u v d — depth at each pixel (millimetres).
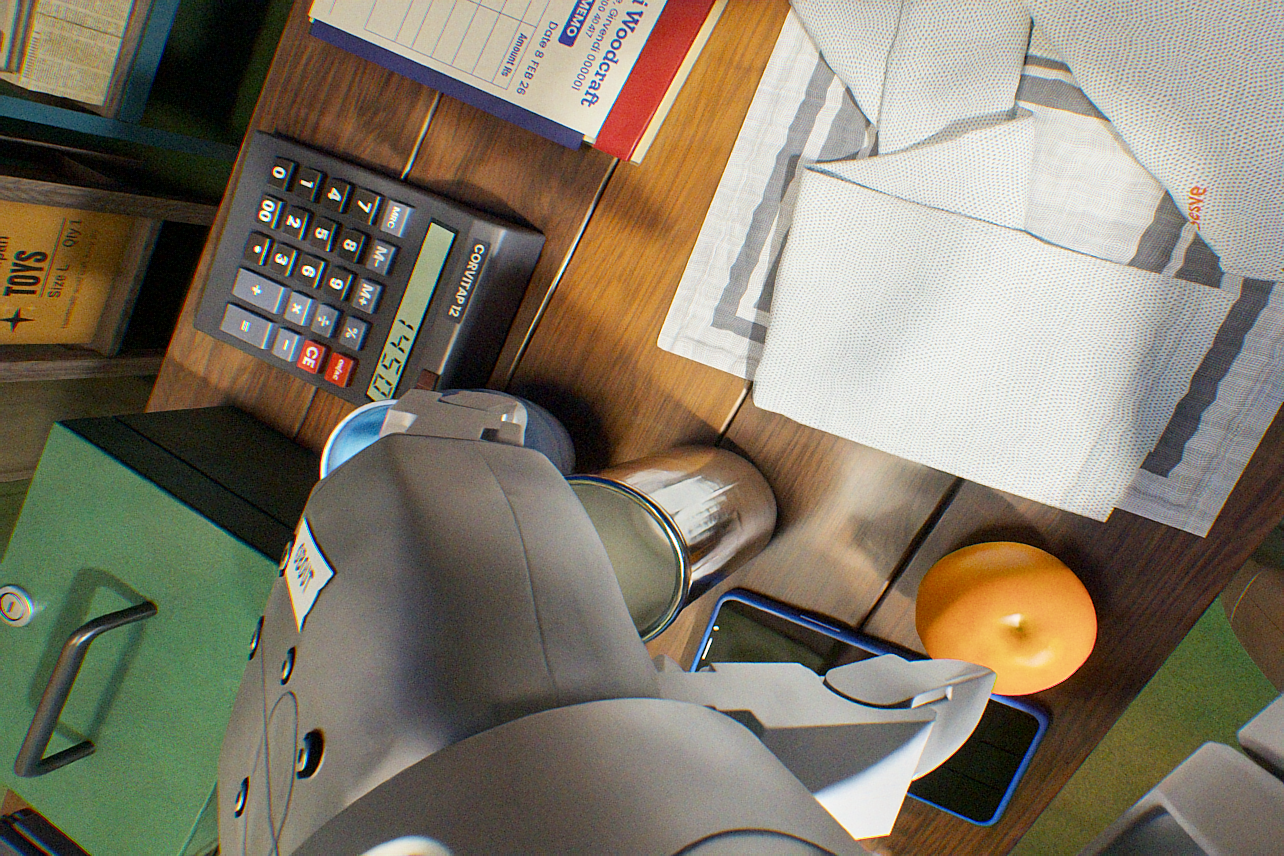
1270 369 315
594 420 408
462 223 384
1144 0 302
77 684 409
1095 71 308
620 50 371
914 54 333
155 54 1286
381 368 416
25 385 1522
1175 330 321
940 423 352
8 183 1222
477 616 97
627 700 85
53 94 1213
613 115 374
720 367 384
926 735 136
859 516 372
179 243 1647
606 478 287
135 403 1609
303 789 87
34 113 1196
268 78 448
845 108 354
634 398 400
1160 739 1173
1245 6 295
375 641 93
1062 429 338
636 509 393
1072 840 1226
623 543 375
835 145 357
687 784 72
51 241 1364
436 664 90
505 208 412
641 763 74
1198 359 320
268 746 103
